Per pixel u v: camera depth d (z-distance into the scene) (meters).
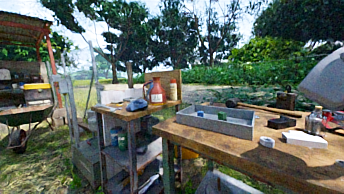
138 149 0.991
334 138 0.417
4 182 1.399
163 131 0.498
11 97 4.505
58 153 1.919
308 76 0.262
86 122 3.084
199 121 0.500
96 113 1.039
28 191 1.286
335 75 0.238
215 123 0.463
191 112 0.693
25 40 4.723
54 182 1.384
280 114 0.660
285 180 0.280
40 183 1.382
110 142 1.211
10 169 1.621
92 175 1.203
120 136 1.009
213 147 0.372
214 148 0.369
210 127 0.477
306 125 0.468
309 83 0.258
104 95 1.115
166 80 1.244
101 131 1.074
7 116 2.008
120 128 1.117
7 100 4.441
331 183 0.251
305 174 0.275
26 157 1.871
